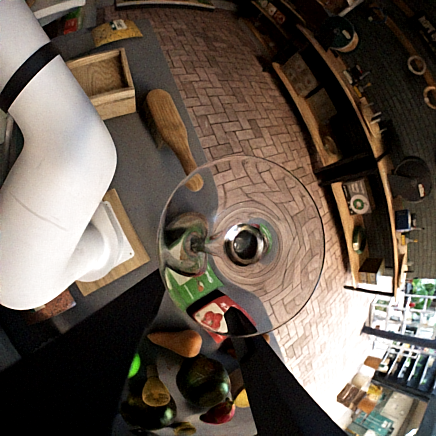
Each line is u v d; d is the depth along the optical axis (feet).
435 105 2.194
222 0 5.562
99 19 3.469
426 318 15.646
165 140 1.129
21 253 0.206
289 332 4.869
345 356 6.354
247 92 5.454
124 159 1.186
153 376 0.881
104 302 0.995
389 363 9.143
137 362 0.816
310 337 5.253
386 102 3.877
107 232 0.841
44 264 0.255
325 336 5.626
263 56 6.339
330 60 3.750
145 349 1.038
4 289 0.166
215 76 5.028
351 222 5.887
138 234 1.167
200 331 1.228
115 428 0.654
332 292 5.955
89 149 0.296
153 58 1.365
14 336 0.553
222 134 4.783
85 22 1.714
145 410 0.641
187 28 4.946
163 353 1.083
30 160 0.221
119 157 1.172
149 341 1.064
